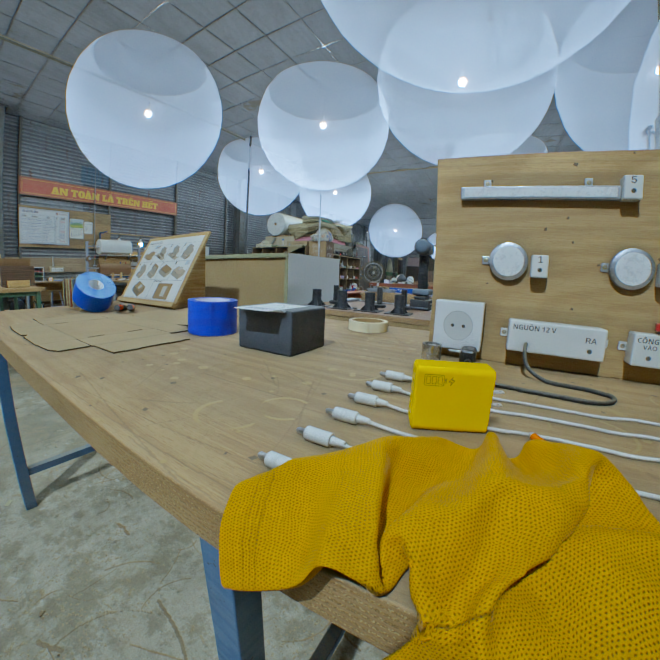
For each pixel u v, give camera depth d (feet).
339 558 0.386
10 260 8.239
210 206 32.900
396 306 3.310
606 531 0.385
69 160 20.145
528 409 1.038
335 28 11.486
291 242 30.737
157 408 0.966
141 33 10.866
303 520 0.509
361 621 0.402
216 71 14.548
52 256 20.351
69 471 4.080
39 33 10.355
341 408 0.963
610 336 1.382
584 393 1.185
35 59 11.879
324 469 0.612
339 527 0.437
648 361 1.230
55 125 18.644
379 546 0.440
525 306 1.597
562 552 0.377
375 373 1.462
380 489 0.511
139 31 10.948
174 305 3.572
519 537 0.388
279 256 4.276
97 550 2.847
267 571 0.436
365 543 0.412
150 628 2.157
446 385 0.866
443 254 1.803
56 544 2.815
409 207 46.600
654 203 1.207
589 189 1.322
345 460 0.617
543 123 17.320
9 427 3.034
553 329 1.439
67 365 1.316
